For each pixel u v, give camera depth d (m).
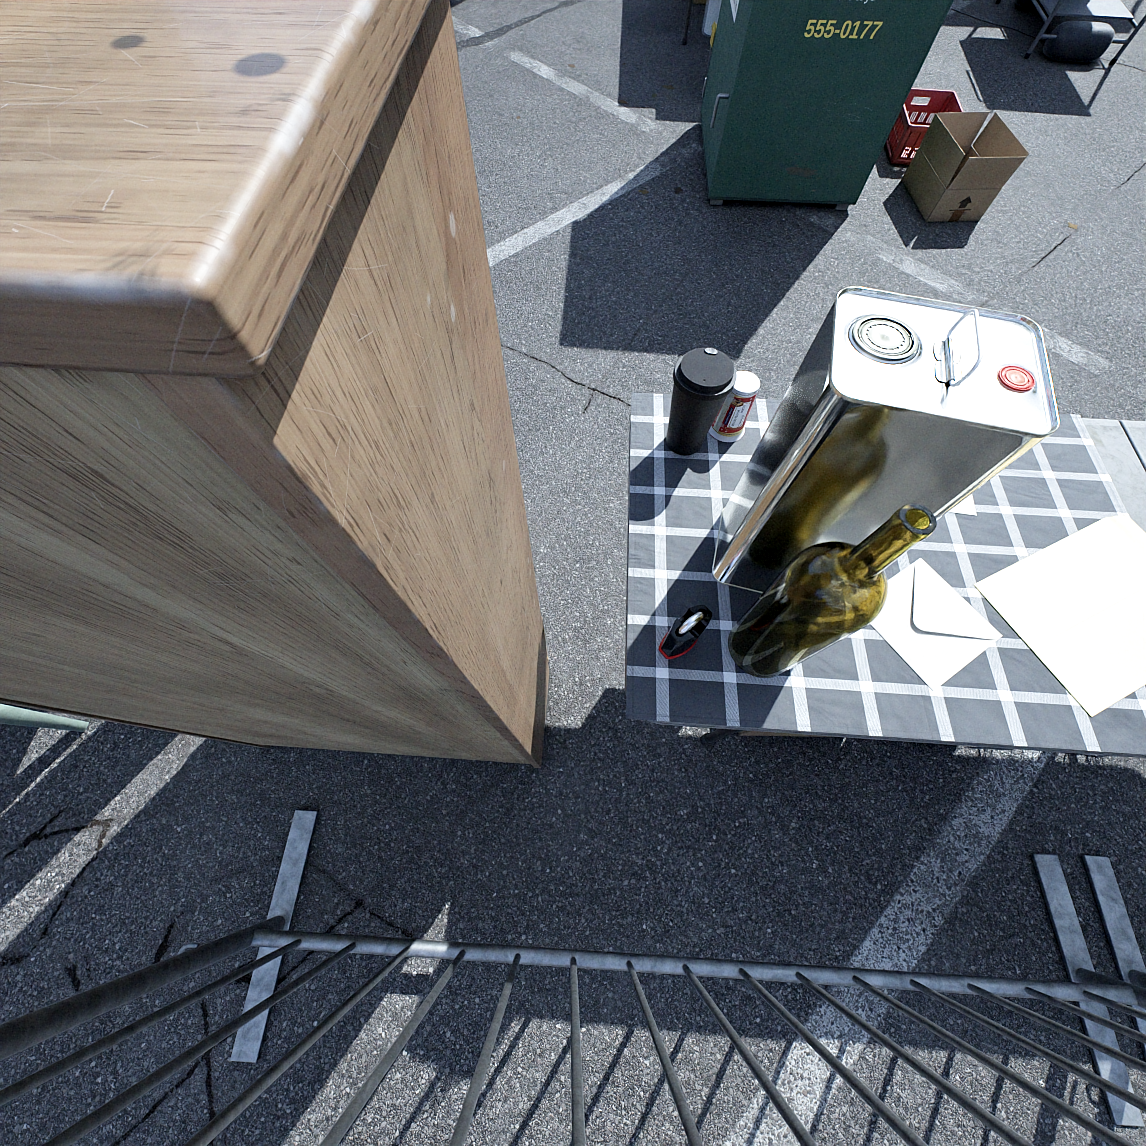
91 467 0.148
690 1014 1.127
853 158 2.245
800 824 1.292
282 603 0.250
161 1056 1.096
